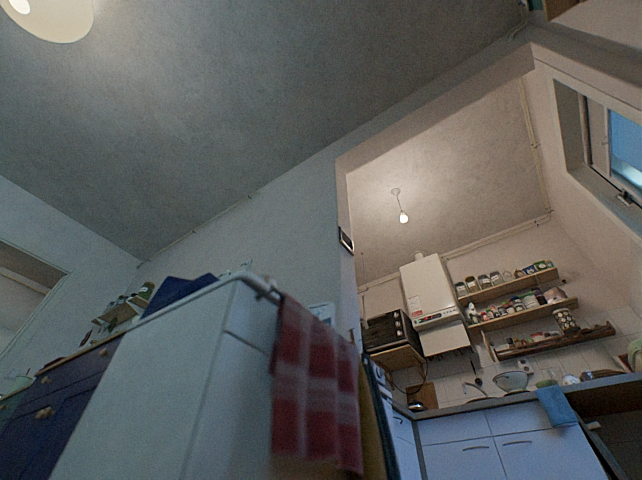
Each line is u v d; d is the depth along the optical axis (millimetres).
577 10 1455
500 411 1850
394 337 2704
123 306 2582
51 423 1204
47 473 999
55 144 2569
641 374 1582
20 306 3667
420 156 2628
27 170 2746
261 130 2474
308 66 2146
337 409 889
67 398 1266
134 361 916
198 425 599
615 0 1221
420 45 2054
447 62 2124
